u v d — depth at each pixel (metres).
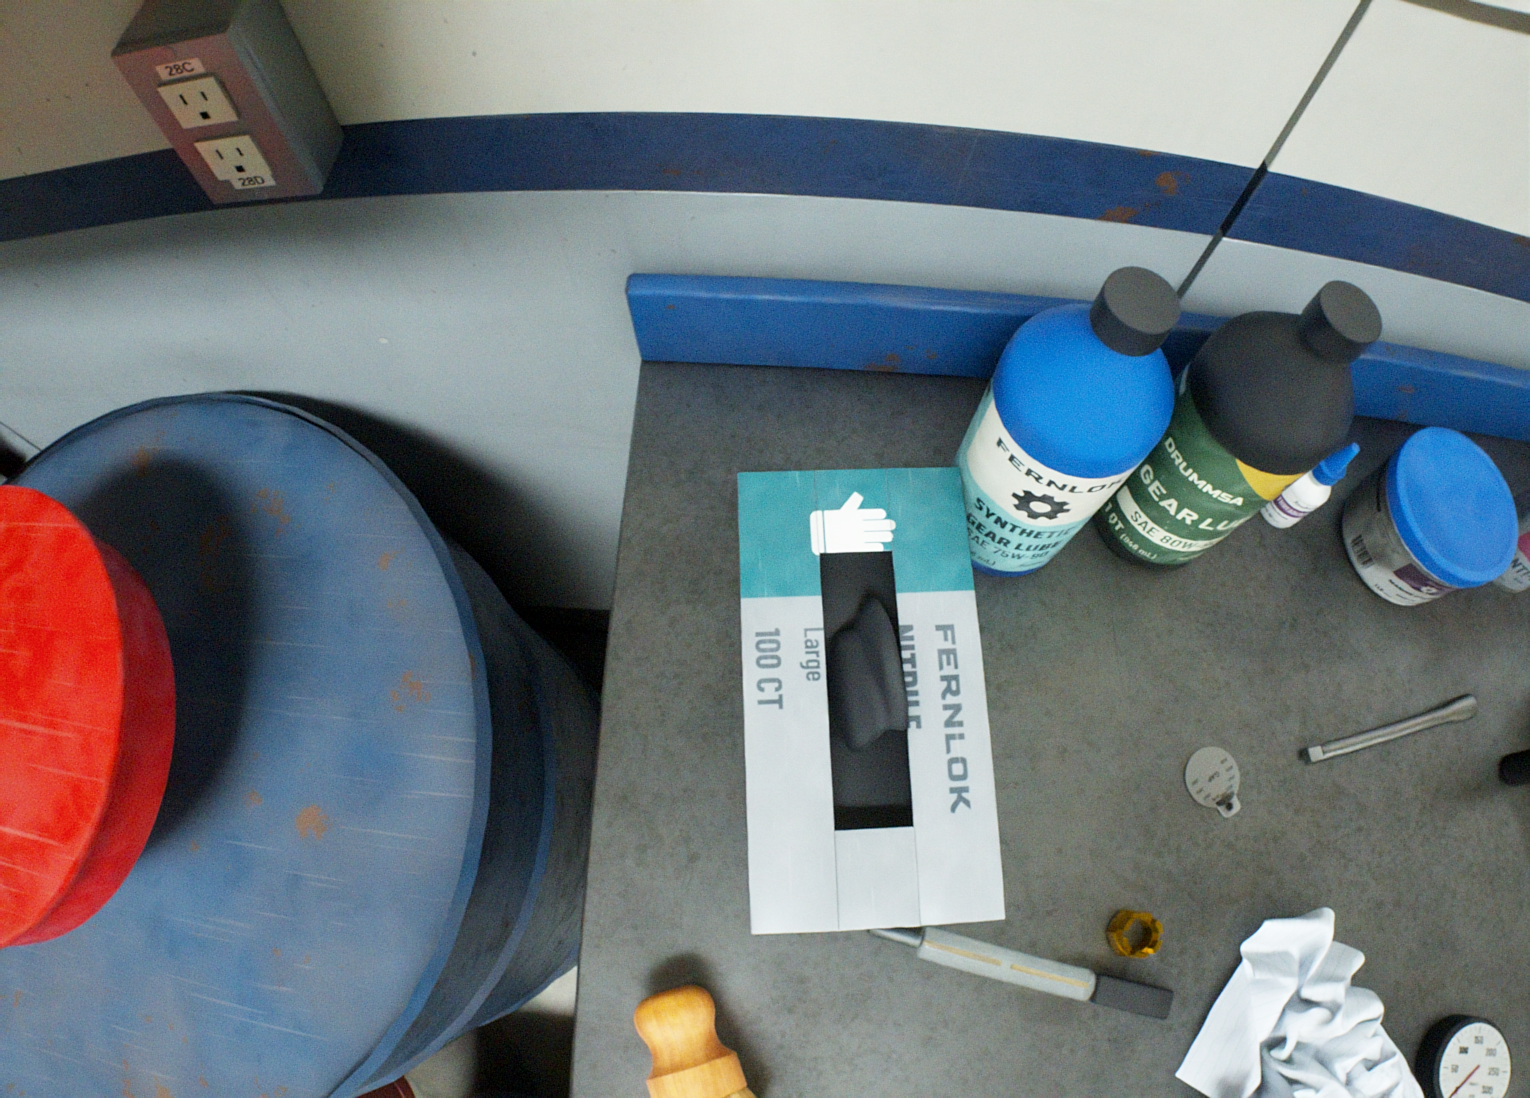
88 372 0.655
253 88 0.329
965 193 0.452
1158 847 0.484
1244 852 0.482
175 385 0.682
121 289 0.540
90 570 0.401
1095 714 0.511
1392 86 0.331
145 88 0.318
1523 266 0.426
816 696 0.436
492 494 0.900
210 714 0.541
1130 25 0.334
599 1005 0.455
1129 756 0.502
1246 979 0.444
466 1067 1.214
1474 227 0.407
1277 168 0.401
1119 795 0.494
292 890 0.506
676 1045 0.410
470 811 0.528
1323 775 0.496
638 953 0.465
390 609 0.570
